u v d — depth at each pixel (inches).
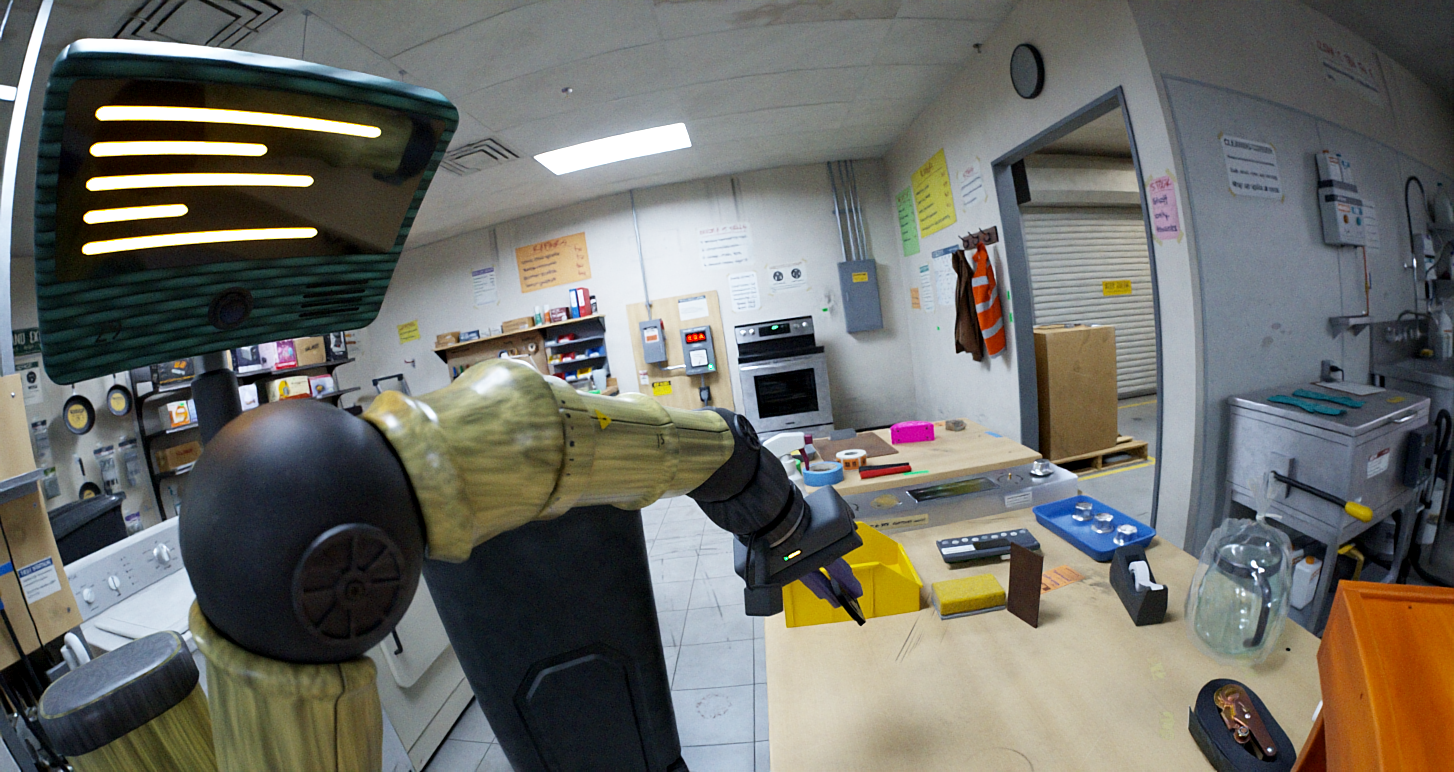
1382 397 36.19
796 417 184.55
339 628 5.41
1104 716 18.37
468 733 69.86
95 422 81.83
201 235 7.55
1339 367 54.17
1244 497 53.39
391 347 222.53
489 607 44.98
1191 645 20.10
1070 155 187.33
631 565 50.96
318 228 10.31
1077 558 32.61
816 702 25.22
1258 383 56.88
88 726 5.59
